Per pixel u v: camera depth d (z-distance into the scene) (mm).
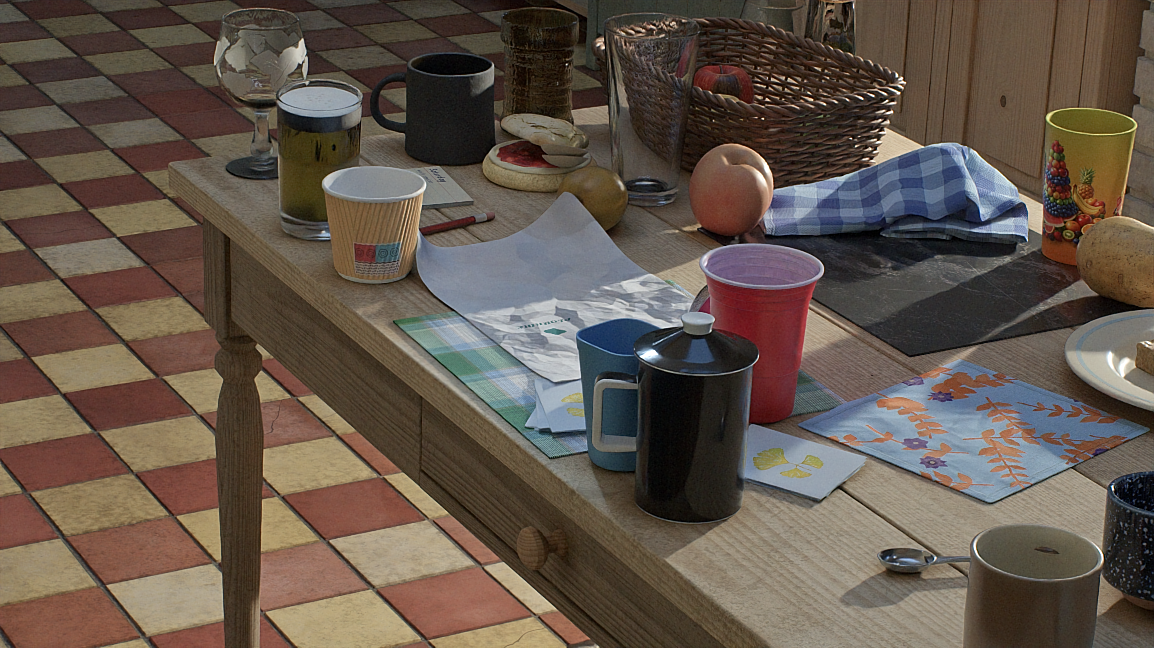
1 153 5141
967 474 2035
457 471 2247
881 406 2150
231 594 2789
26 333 4313
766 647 1781
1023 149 4594
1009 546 1744
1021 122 4588
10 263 4599
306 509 3751
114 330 4339
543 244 2466
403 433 2334
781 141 2583
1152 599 1812
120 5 6145
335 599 3506
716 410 1912
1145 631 1813
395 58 5823
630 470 2017
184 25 6010
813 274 2103
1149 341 2225
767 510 1968
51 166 5082
